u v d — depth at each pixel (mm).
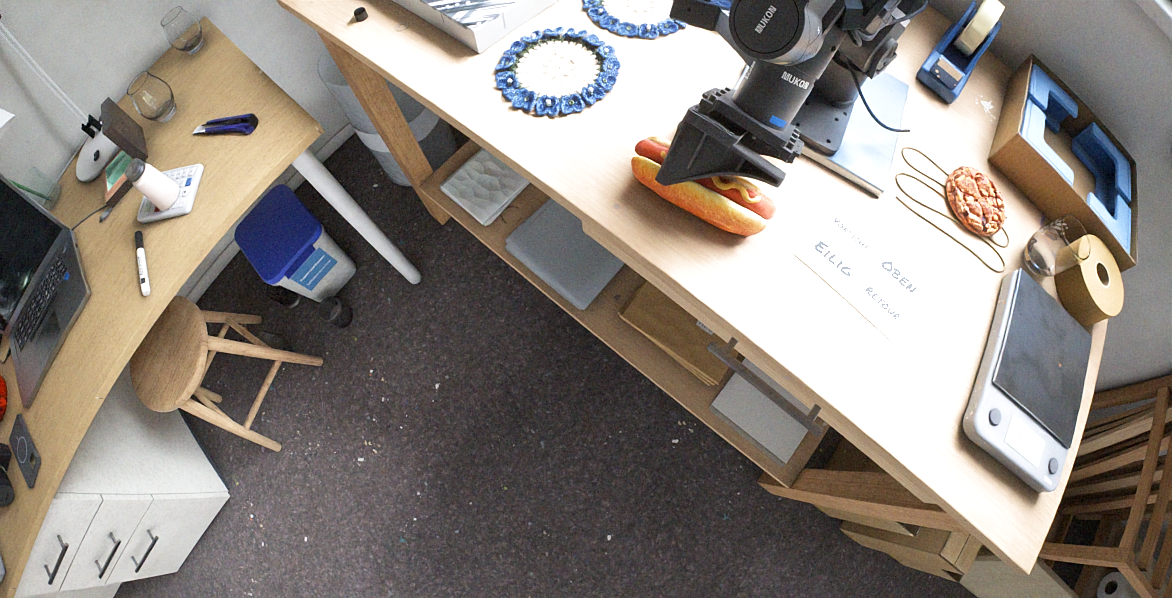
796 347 428
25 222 502
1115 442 746
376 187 1479
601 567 1132
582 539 1155
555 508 1181
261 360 1285
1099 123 479
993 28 474
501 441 1234
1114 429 746
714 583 1117
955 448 394
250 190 638
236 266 1385
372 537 1136
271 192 1136
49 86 510
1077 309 425
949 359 424
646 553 1145
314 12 582
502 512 1174
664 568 1131
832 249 459
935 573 943
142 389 805
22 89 474
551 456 1225
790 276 450
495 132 499
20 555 395
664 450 1233
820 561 1129
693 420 1259
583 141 496
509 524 1164
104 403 843
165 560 919
